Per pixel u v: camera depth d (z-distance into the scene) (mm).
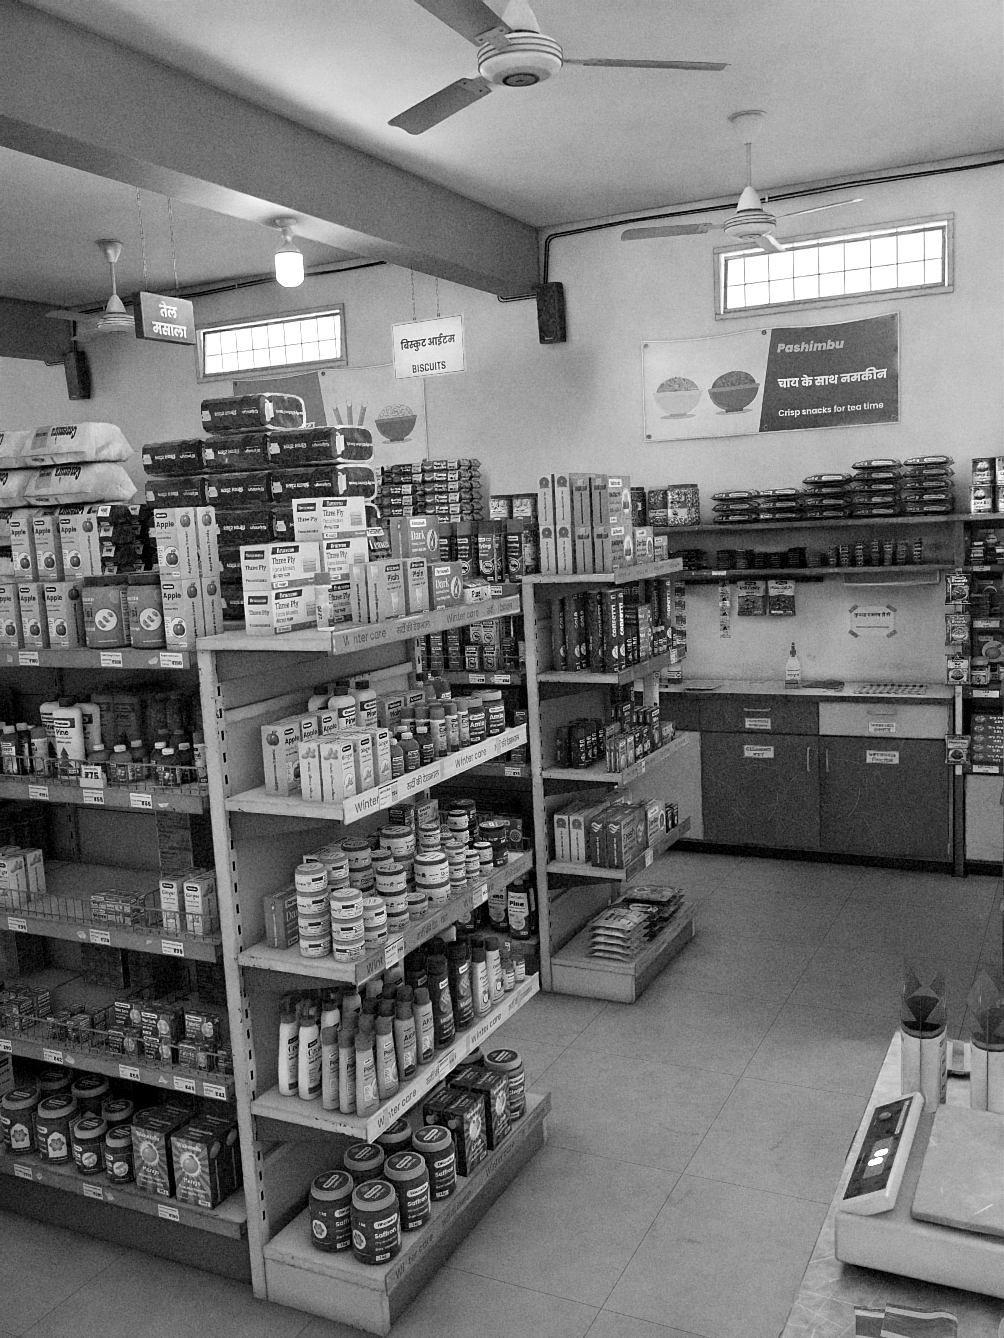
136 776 2897
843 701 5690
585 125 4756
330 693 3040
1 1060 3356
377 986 2998
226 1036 3047
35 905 3010
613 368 6395
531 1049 4062
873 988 4411
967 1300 1487
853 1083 3713
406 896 2792
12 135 3500
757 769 5943
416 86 4221
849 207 5751
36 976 3529
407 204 5256
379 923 2688
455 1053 2964
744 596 6137
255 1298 2836
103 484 3619
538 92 4348
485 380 6739
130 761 2859
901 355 5744
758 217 4706
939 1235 1490
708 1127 3498
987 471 5421
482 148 4986
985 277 5533
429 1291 2828
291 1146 2920
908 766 5614
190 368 7648
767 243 5153
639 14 3699
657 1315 2703
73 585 2836
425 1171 2860
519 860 3277
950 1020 4114
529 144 4966
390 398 7019
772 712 5867
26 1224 3190
